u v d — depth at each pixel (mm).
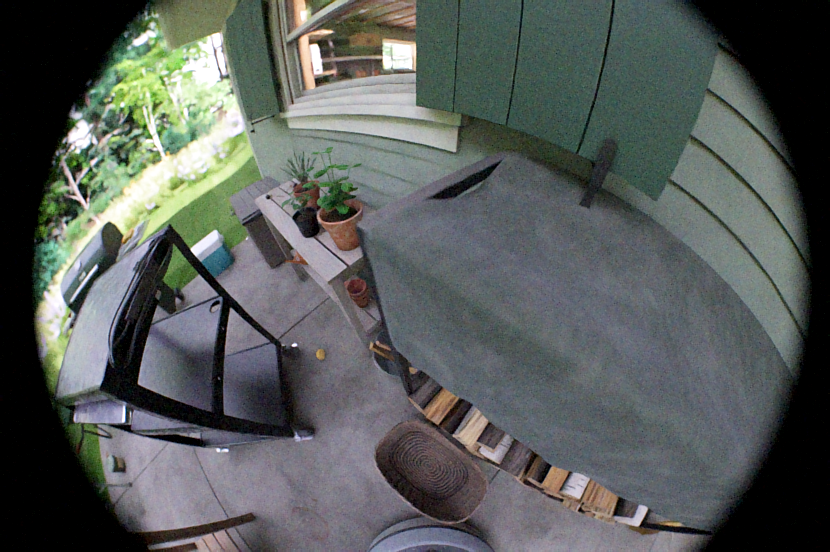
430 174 659
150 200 3134
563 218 254
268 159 1790
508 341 140
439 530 522
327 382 1127
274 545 439
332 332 1338
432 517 543
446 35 256
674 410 74
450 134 505
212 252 1494
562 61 166
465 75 296
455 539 475
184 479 503
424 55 323
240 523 413
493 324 142
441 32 257
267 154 1713
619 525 422
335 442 912
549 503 657
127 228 2735
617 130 171
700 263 185
